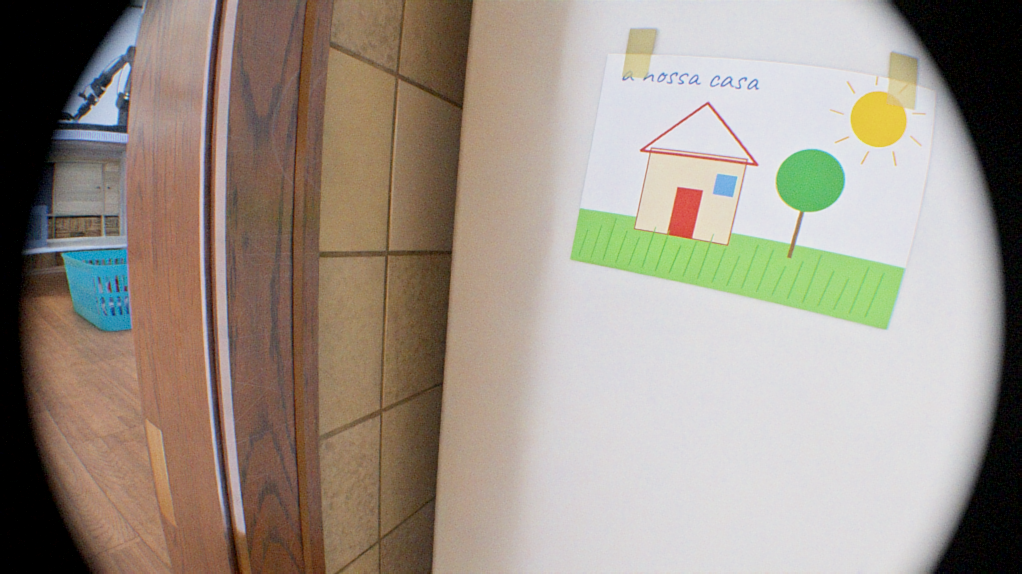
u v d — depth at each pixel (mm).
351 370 361
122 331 1420
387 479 430
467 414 390
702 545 307
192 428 269
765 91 248
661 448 312
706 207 275
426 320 442
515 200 339
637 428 319
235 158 229
